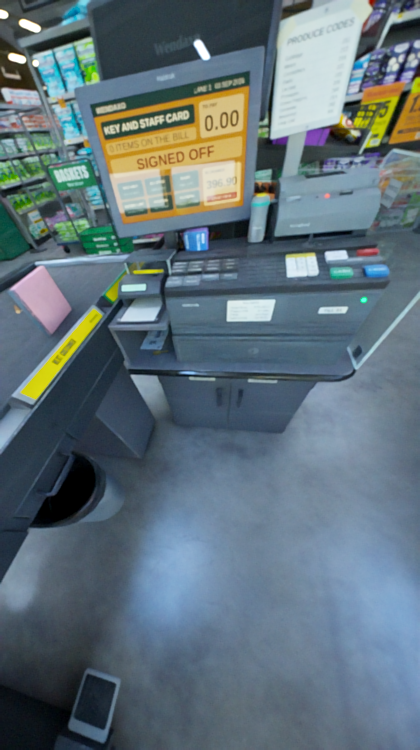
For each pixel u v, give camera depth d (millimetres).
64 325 665
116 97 470
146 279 605
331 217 525
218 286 510
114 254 981
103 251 2273
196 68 443
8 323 719
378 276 448
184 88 461
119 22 509
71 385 519
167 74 449
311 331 570
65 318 693
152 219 628
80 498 1123
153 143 519
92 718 601
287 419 992
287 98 551
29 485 432
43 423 451
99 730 589
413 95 2072
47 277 624
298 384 764
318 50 492
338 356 624
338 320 535
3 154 3911
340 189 530
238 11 455
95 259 986
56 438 489
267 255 548
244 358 688
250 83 456
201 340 649
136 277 623
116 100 472
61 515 936
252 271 520
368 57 1987
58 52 2205
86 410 582
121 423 901
